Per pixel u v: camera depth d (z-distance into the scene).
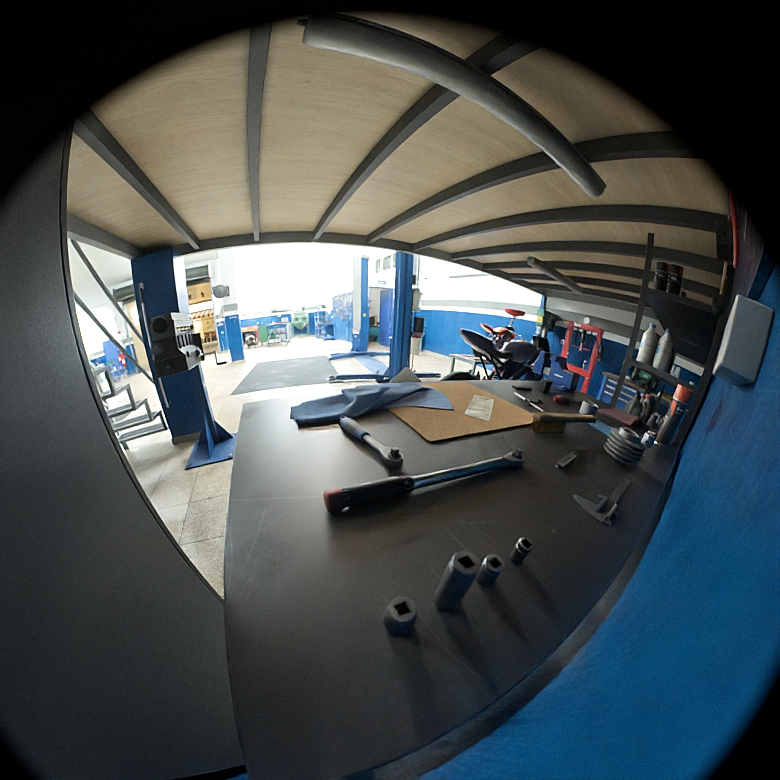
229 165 0.571
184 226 1.020
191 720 0.212
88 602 0.146
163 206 0.654
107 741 0.072
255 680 0.137
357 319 5.530
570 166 0.314
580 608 0.174
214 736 0.235
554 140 0.235
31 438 0.107
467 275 4.615
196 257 5.778
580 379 3.171
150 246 1.158
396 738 0.109
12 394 0.079
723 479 0.077
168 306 1.469
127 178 0.306
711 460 0.128
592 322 2.621
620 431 0.402
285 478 0.348
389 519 0.287
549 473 0.370
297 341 10.208
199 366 1.714
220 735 0.251
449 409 0.579
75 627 0.115
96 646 0.131
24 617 0.062
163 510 1.378
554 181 0.545
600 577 0.198
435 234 1.798
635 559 0.249
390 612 0.167
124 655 0.165
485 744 0.095
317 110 0.329
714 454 0.124
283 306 10.866
